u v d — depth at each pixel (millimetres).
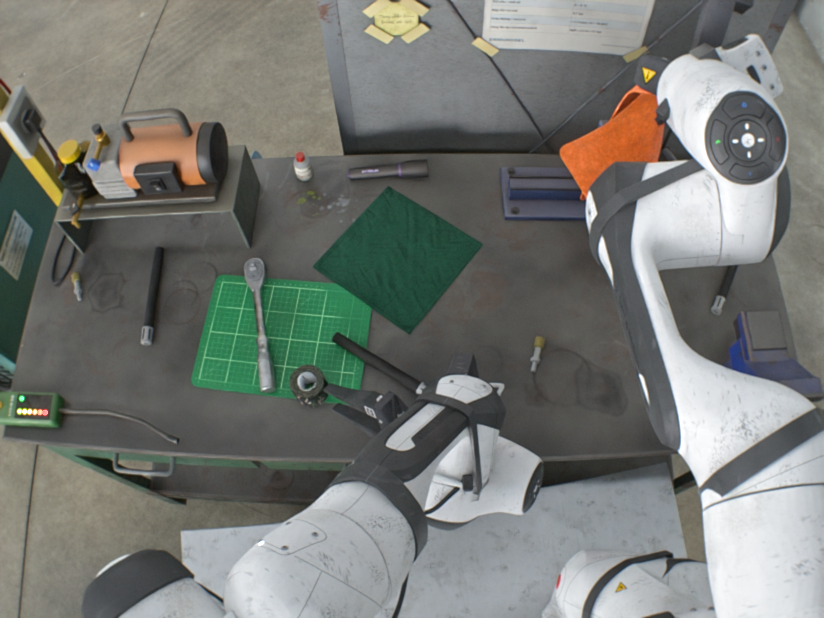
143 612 395
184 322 1119
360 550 470
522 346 1085
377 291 1134
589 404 1036
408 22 1040
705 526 405
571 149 914
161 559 438
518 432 1019
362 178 1234
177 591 421
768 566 340
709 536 394
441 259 1162
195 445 1018
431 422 626
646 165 524
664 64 599
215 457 1010
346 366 1073
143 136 984
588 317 1106
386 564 487
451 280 1142
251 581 416
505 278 1144
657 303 470
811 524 339
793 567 331
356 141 1345
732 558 363
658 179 501
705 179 492
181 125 953
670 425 432
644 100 786
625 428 1015
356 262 1163
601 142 869
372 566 470
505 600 1028
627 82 1163
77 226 1045
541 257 1161
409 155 1272
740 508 370
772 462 365
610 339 1086
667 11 990
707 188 488
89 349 1098
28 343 1106
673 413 429
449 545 1075
